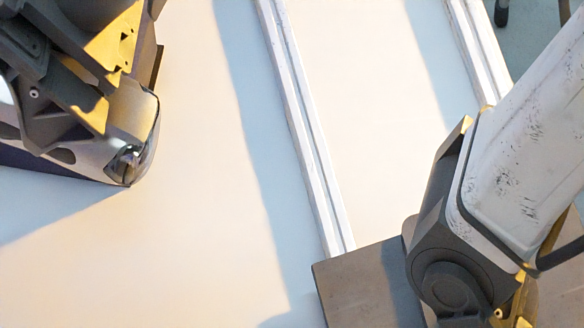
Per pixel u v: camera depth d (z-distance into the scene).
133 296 1.124
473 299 0.937
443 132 1.182
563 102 0.826
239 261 1.134
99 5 0.894
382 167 1.169
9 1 0.883
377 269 1.093
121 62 0.928
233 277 1.128
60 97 0.916
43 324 1.115
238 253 1.137
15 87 0.933
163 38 1.240
